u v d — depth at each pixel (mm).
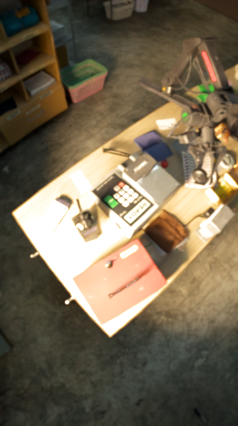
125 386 1288
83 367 1344
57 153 2009
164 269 765
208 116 617
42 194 861
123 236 807
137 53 2679
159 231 794
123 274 678
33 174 1925
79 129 2117
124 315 703
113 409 1216
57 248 785
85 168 907
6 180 1900
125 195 753
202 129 655
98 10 3372
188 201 863
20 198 1838
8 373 1283
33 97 1741
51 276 1608
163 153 935
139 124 999
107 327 686
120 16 3130
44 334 1433
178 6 3593
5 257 1645
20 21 1120
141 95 2320
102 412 1207
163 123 1005
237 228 1775
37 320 1473
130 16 3261
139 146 939
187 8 3573
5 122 1681
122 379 1312
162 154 933
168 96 1046
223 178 876
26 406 1205
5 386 1247
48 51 1512
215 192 872
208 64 666
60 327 1463
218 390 1264
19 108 1694
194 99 1084
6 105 1696
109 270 681
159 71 2517
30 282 1582
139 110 2228
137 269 684
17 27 1132
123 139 965
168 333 1460
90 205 848
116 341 1436
